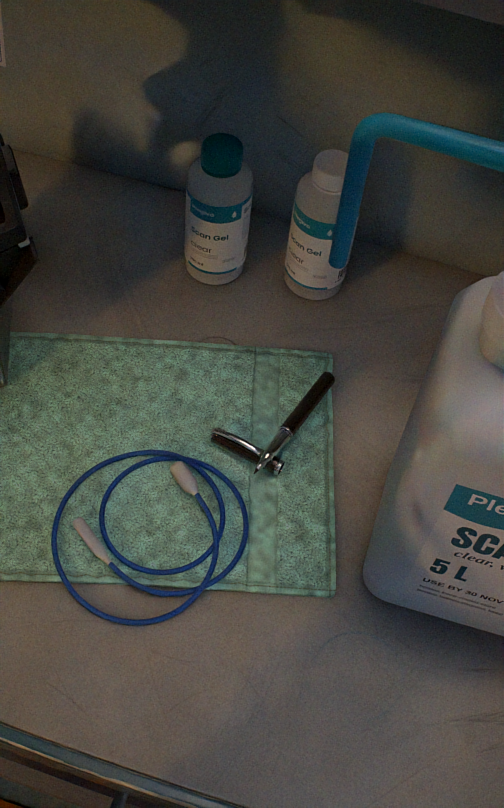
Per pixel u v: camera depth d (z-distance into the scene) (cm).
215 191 74.8
